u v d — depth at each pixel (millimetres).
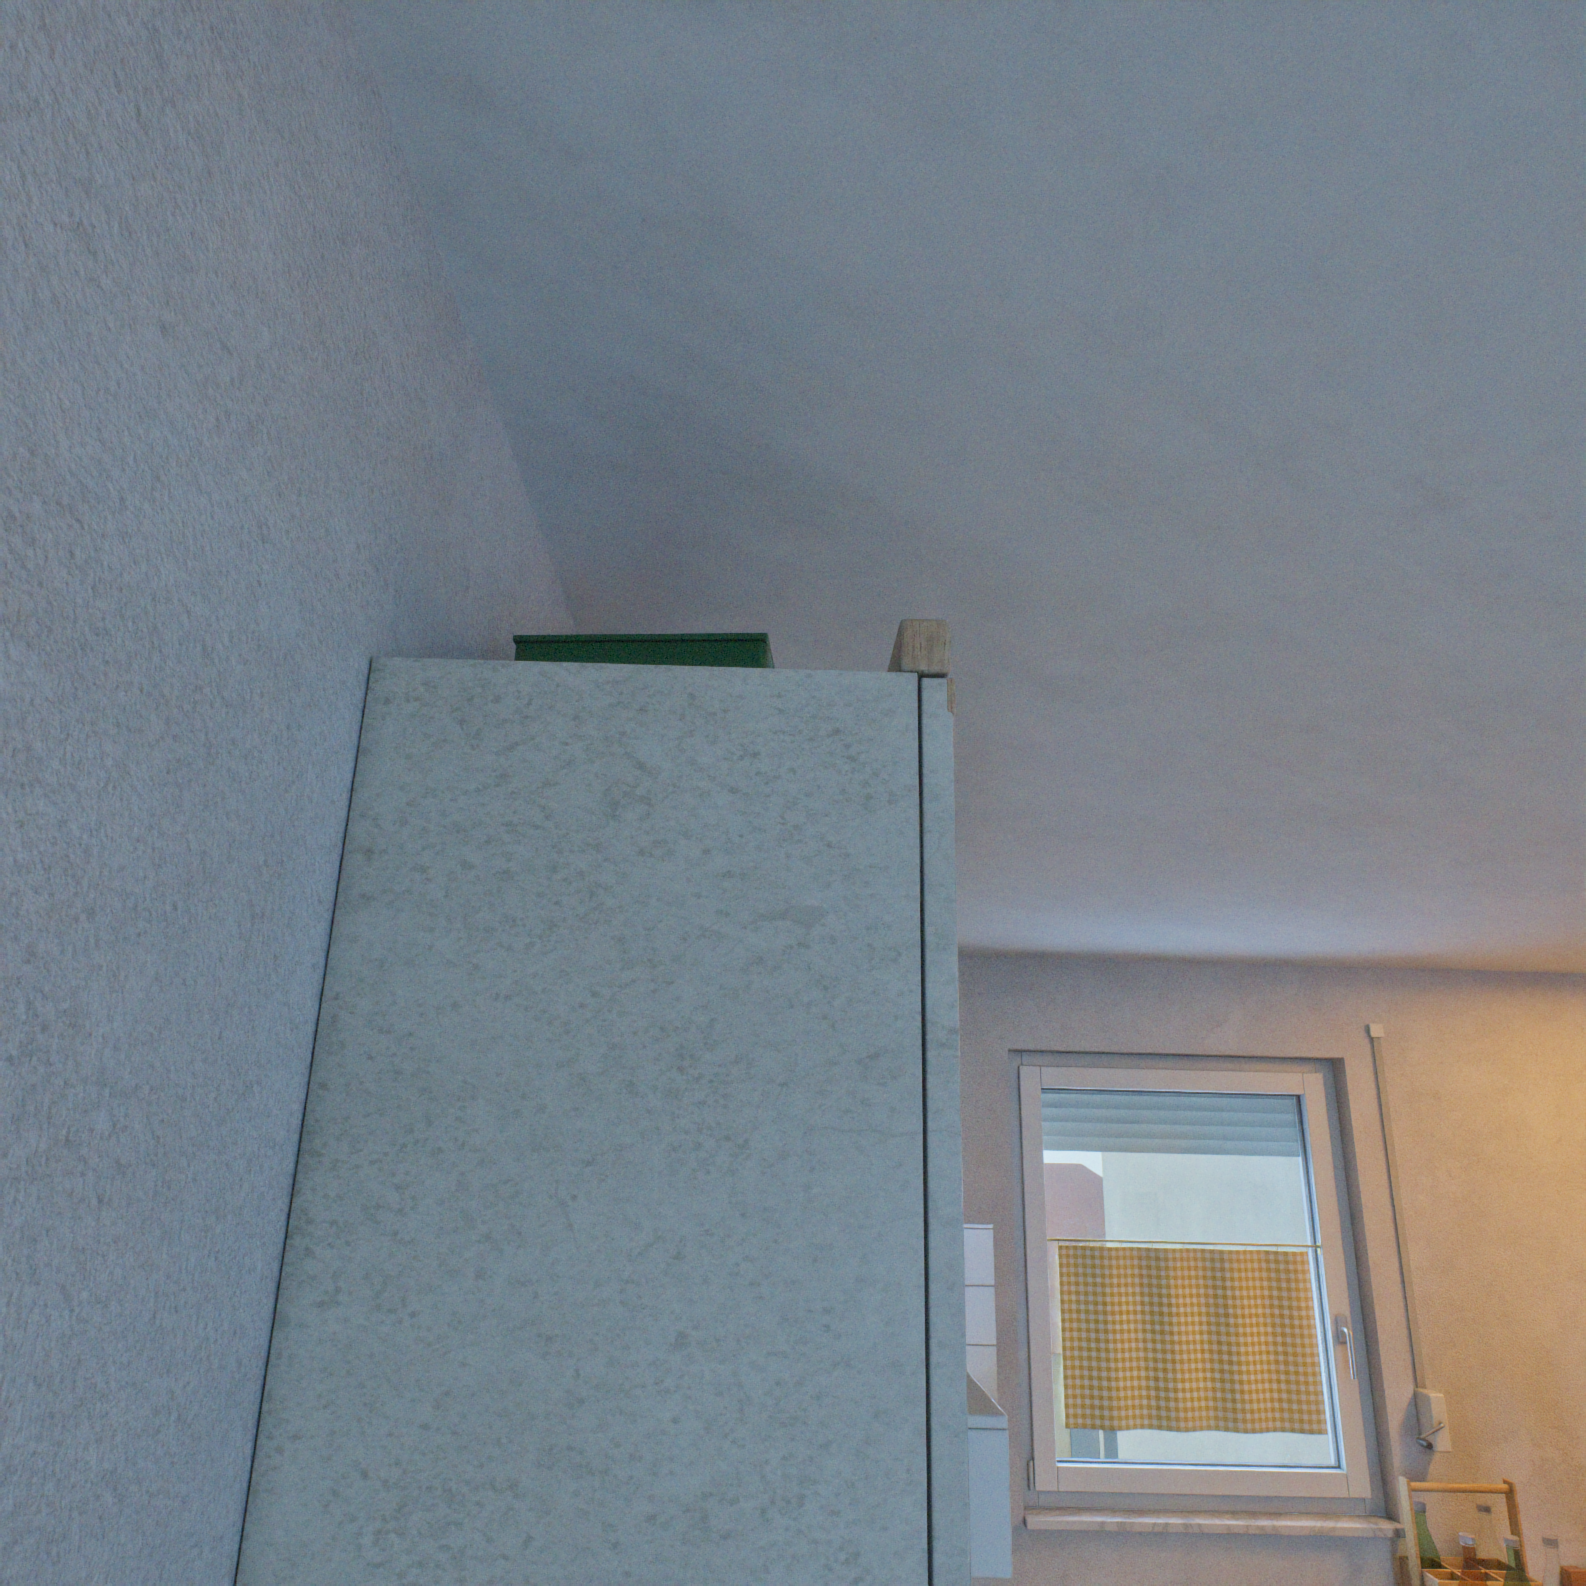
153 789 415
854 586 1156
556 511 1032
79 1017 374
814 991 576
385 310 638
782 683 626
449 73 609
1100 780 1738
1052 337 795
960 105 620
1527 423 874
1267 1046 3286
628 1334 526
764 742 616
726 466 956
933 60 595
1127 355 811
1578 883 2296
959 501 999
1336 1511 2992
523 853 595
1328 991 3337
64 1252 370
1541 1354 3051
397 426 664
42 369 346
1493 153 641
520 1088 559
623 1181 546
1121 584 1138
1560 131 627
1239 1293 3134
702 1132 554
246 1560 496
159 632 416
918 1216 544
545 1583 496
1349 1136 3237
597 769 609
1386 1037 3299
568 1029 568
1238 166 654
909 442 918
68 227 357
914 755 615
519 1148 550
